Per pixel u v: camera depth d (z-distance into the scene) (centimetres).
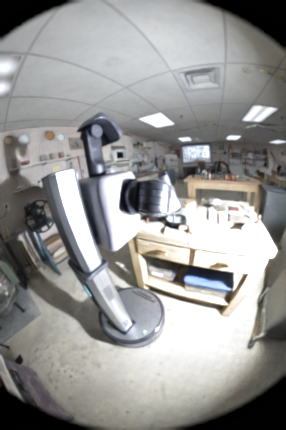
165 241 74.3
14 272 98.1
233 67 47.4
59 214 31.8
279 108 76.5
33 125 132.3
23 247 149.7
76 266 43.4
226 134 373.3
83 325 83.8
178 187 559.2
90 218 41.0
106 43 36.5
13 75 28.5
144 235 81.5
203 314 81.4
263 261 44.7
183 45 38.5
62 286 130.5
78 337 70.9
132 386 31.8
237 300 60.9
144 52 51.4
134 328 64.7
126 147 310.6
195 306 91.7
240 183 174.3
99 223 39.7
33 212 117.2
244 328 52.3
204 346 53.4
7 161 117.6
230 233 59.9
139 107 178.2
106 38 31.2
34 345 50.1
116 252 192.7
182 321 80.9
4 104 52.8
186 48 41.5
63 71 55.3
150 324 66.4
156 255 84.3
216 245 57.2
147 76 89.9
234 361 30.7
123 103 155.6
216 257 60.5
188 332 69.6
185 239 67.1
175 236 71.6
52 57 33.6
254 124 195.2
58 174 28.6
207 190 457.3
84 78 76.1
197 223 80.8
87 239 38.7
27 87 52.3
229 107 146.3
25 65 26.9
